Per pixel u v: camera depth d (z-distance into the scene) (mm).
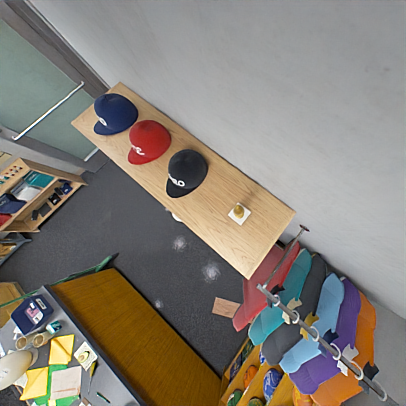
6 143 1812
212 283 2232
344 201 368
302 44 174
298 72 201
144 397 1286
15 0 1281
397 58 136
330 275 1015
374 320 806
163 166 726
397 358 890
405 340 911
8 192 2080
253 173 638
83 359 1233
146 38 364
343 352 720
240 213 492
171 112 705
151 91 652
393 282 589
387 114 174
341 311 873
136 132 639
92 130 782
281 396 1108
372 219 353
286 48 187
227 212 668
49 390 1217
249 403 1281
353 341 733
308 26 158
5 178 1846
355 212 375
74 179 2461
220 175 709
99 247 2388
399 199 258
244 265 617
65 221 2496
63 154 2154
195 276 2259
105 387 1216
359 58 152
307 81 202
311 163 335
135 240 2400
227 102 357
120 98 718
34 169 1961
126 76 714
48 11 698
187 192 680
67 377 1230
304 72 196
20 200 2102
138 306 1962
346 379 744
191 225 659
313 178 376
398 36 127
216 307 2151
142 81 625
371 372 683
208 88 362
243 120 373
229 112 386
